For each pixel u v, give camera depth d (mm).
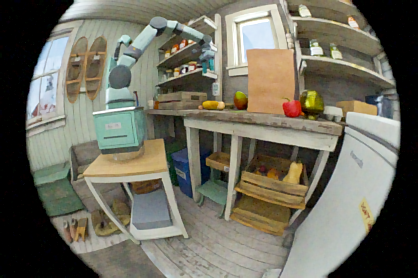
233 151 568
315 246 115
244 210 605
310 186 427
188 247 451
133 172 325
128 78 358
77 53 324
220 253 412
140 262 217
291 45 502
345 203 116
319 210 268
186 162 839
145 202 589
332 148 258
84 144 633
